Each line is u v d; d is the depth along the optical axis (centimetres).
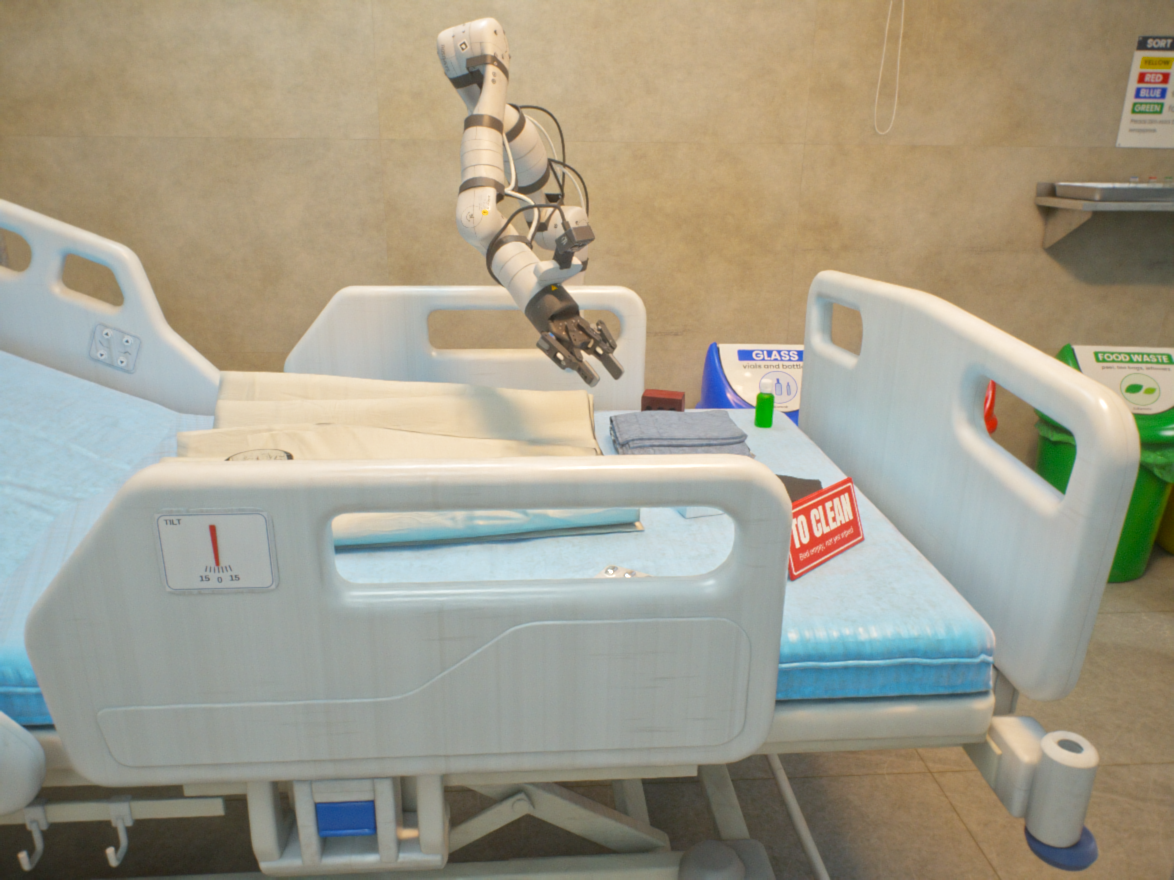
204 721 83.5
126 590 78.9
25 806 86.9
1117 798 174.4
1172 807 172.2
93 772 84.8
